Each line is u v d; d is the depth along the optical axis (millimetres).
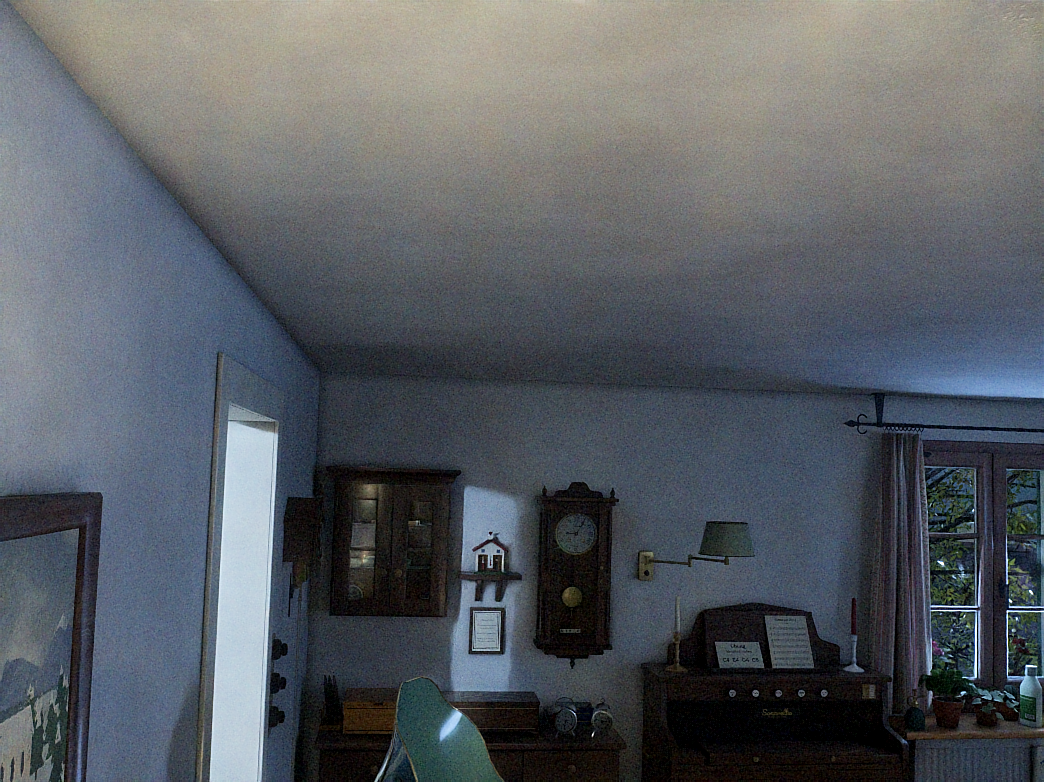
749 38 936
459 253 1899
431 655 4261
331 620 4221
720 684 4099
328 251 1916
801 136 1198
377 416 4315
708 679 4080
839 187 1399
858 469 4563
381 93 1103
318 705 4186
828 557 4512
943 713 4282
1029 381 3815
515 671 4299
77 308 1129
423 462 4323
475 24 926
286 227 1733
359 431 4300
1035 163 1265
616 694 4344
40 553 1001
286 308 2617
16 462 968
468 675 4273
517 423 4387
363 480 4116
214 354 1942
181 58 1021
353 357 3713
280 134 1249
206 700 1931
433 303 2471
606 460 4422
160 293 1503
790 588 4478
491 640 4283
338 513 4100
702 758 3891
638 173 1366
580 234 1721
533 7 888
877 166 1301
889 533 4409
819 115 1127
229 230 1767
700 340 2979
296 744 3873
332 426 4288
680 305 2391
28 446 997
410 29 940
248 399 2307
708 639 4298
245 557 2830
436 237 1775
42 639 1015
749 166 1319
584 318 2633
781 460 4521
